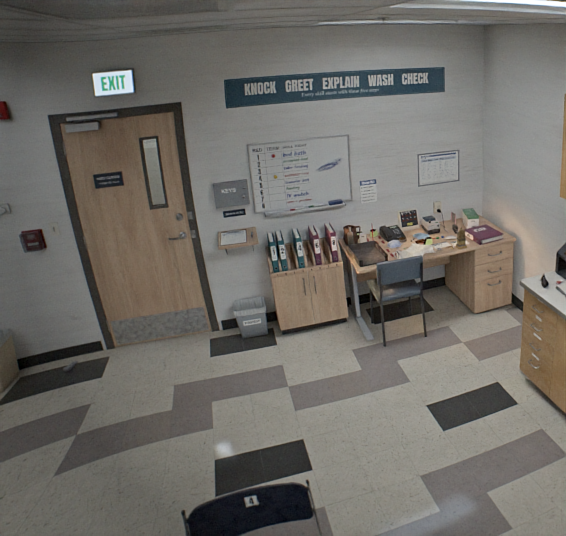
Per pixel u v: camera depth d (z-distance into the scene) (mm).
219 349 3786
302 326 4181
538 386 3379
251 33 3686
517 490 2554
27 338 3282
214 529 1617
